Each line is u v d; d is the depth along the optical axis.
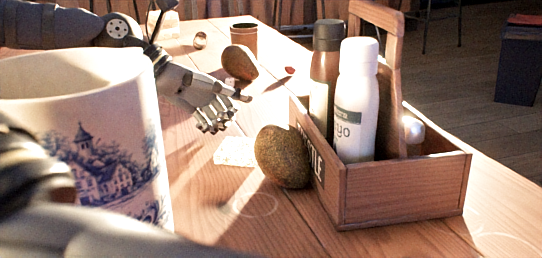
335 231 0.539
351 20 0.627
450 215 0.561
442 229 0.541
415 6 4.580
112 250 0.136
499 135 2.459
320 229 0.543
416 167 0.522
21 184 0.147
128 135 0.376
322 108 0.638
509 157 2.241
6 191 0.143
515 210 0.574
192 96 0.770
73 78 0.468
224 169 0.677
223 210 0.582
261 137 0.611
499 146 2.345
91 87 0.475
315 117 0.652
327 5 4.255
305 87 0.996
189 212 0.580
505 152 2.287
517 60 2.717
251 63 1.013
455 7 5.748
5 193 0.143
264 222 0.557
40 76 0.454
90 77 0.471
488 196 0.602
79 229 0.142
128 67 0.456
